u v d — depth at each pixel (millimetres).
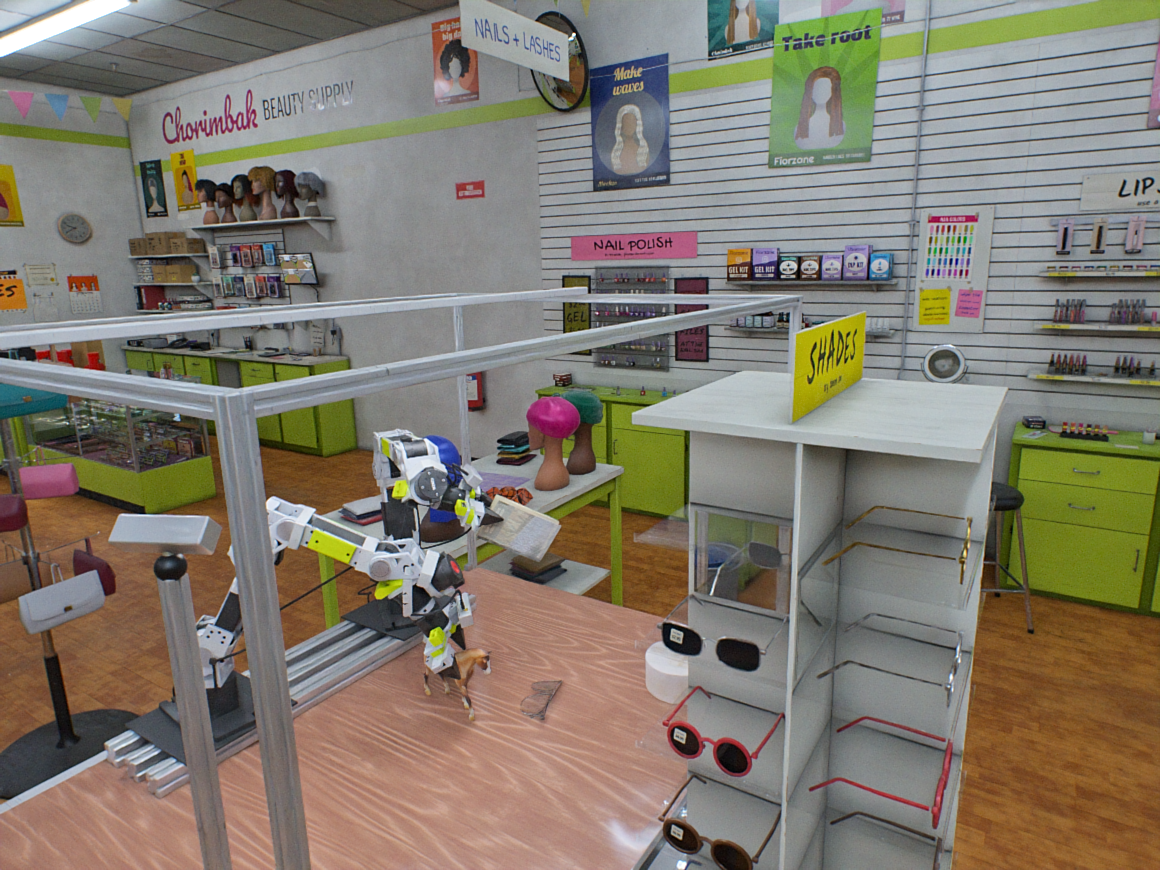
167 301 8171
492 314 5907
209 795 732
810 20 4207
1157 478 3407
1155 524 3462
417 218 6138
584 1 4552
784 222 4517
